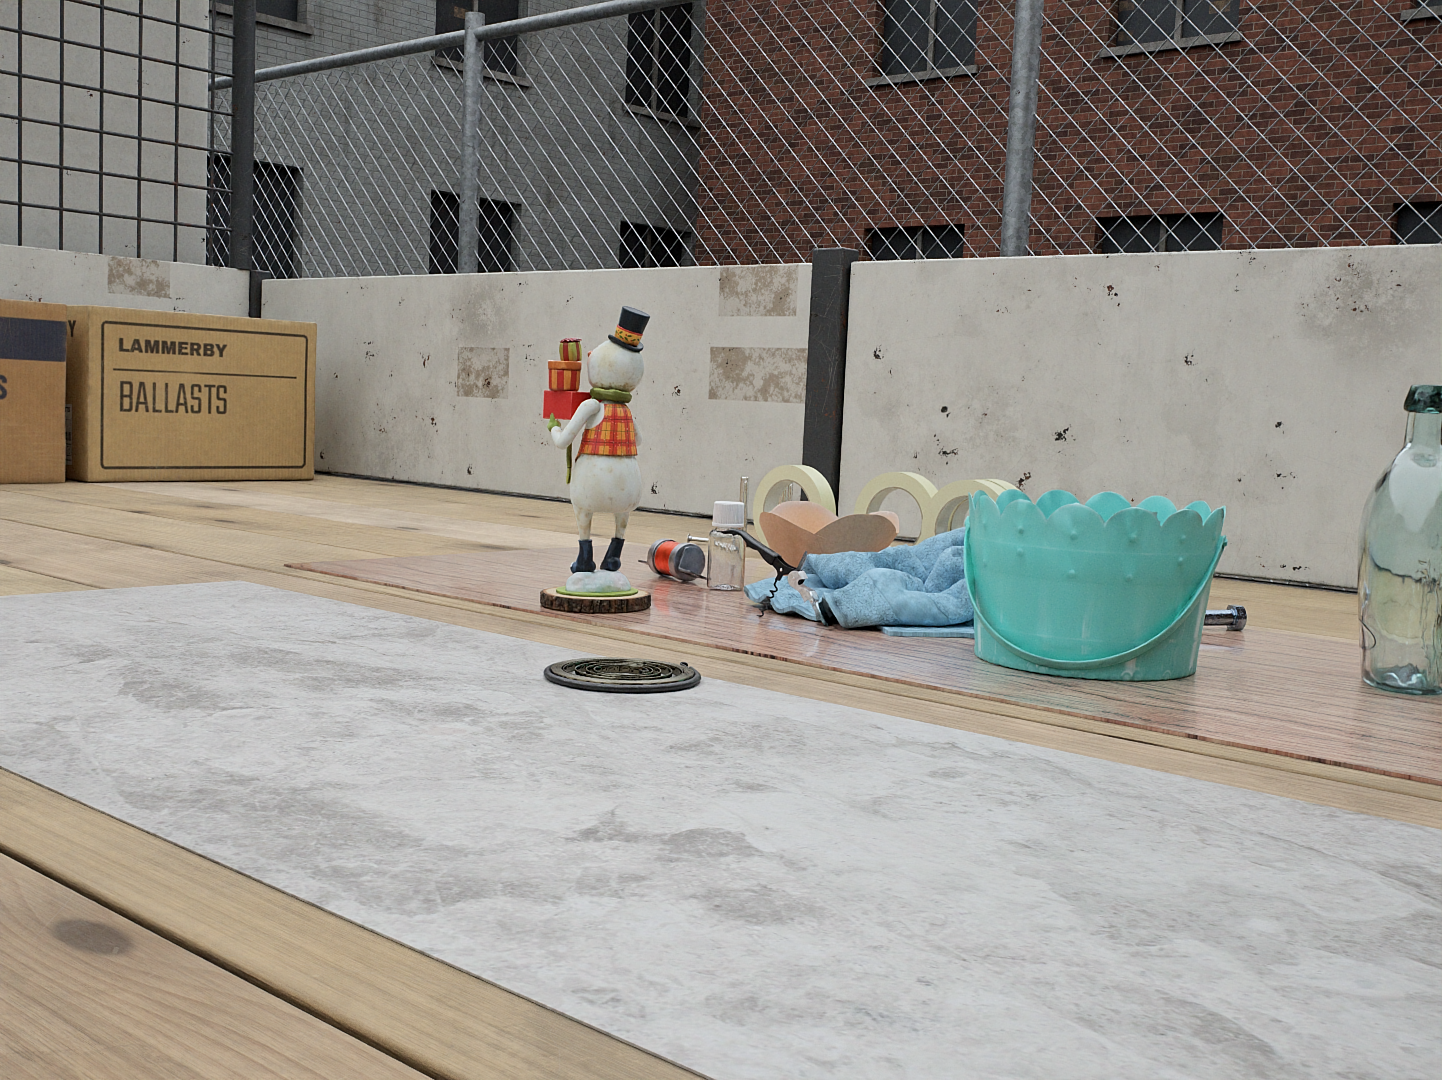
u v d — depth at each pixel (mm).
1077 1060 454
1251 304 1850
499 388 2775
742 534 1344
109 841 626
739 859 637
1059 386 2026
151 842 628
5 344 2473
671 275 2481
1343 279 1777
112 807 671
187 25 3133
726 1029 465
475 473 2830
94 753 765
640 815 697
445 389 2878
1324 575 1806
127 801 682
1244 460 1864
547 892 584
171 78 3274
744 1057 446
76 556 1578
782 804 728
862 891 603
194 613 1227
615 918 559
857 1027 471
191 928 532
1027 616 1116
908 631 1268
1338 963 546
